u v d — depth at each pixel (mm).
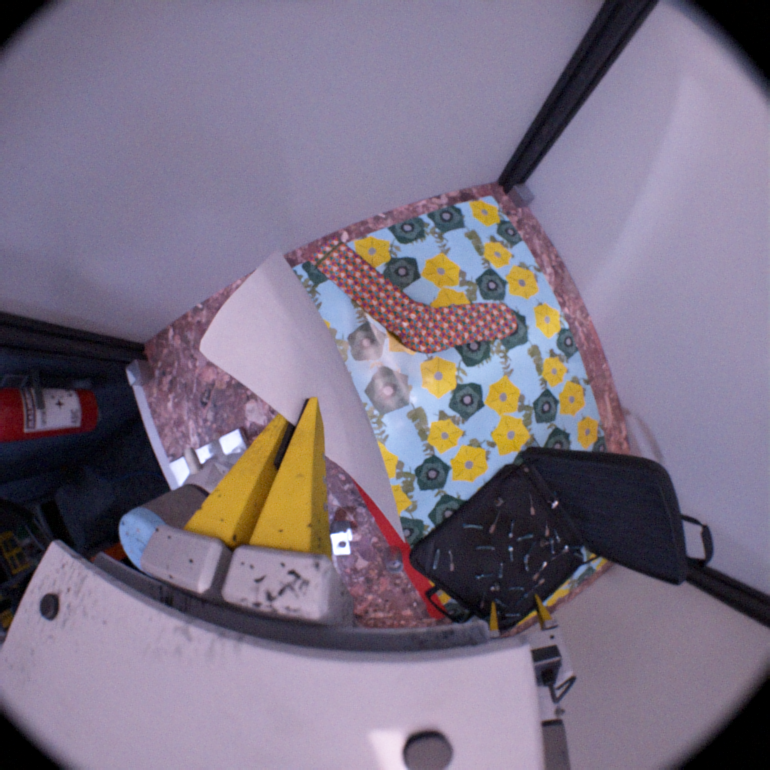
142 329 383
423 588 410
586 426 425
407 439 422
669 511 164
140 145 124
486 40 122
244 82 124
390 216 438
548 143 288
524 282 435
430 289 431
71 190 107
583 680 196
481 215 440
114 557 581
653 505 192
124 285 266
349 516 416
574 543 394
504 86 193
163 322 409
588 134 219
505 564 401
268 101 154
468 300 432
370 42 120
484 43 126
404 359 426
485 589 399
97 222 159
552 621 215
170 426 419
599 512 306
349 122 218
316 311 308
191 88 104
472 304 427
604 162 229
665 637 149
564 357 430
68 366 446
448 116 243
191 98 113
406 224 437
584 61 117
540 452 362
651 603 241
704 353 203
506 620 390
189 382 423
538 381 426
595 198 287
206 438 419
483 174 407
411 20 99
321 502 69
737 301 124
